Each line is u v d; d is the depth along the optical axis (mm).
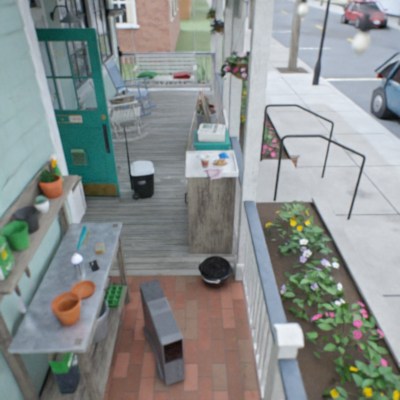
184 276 3569
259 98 2572
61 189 2382
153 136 6684
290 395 1624
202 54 8878
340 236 3972
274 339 1876
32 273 2349
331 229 4082
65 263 2475
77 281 2328
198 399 2535
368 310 3193
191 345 2903
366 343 2909
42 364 2498
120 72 7901
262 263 2368
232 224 3640
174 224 4316
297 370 1726
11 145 2121
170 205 4673
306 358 2800
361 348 2701
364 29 918
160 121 7368
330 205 4936
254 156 2817
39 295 2229
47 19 4702
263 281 2229
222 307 3231
